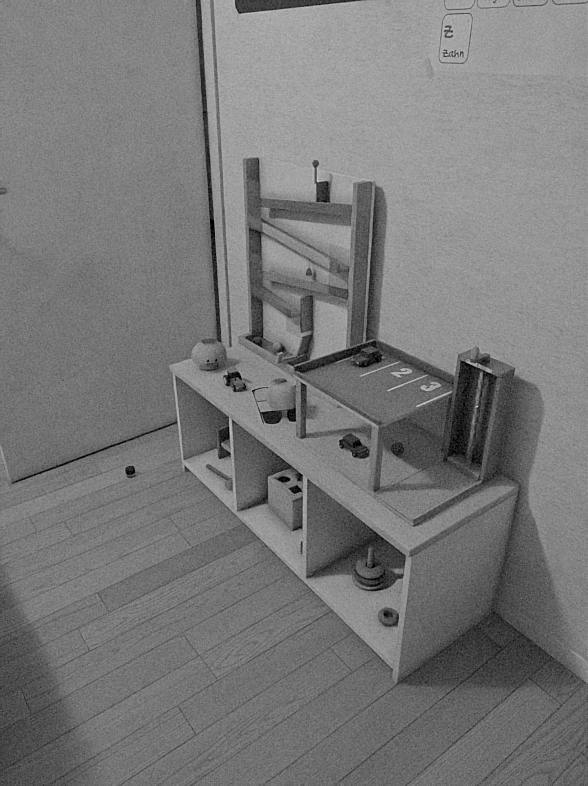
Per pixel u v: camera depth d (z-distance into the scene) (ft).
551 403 4.742
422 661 5.347
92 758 4.670
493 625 5.756
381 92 5.202
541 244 4.427
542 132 4.185
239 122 6.967
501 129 4.420
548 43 3.982
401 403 4.961
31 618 5.824
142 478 7.741
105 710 5.010
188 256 7.985
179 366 7.102
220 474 7.390
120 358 7.920
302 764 4.631
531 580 5.428
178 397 7.331
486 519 5.030
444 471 5.248
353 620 5.558
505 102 4.336
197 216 7.851
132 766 4.618
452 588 5.146
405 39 4.856
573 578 5.055
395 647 5.306
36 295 6.951
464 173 4.774
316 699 5.095
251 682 5.232
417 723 4.915
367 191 5.428
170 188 7.479
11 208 6.452
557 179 4.195
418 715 4.974
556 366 4.614
